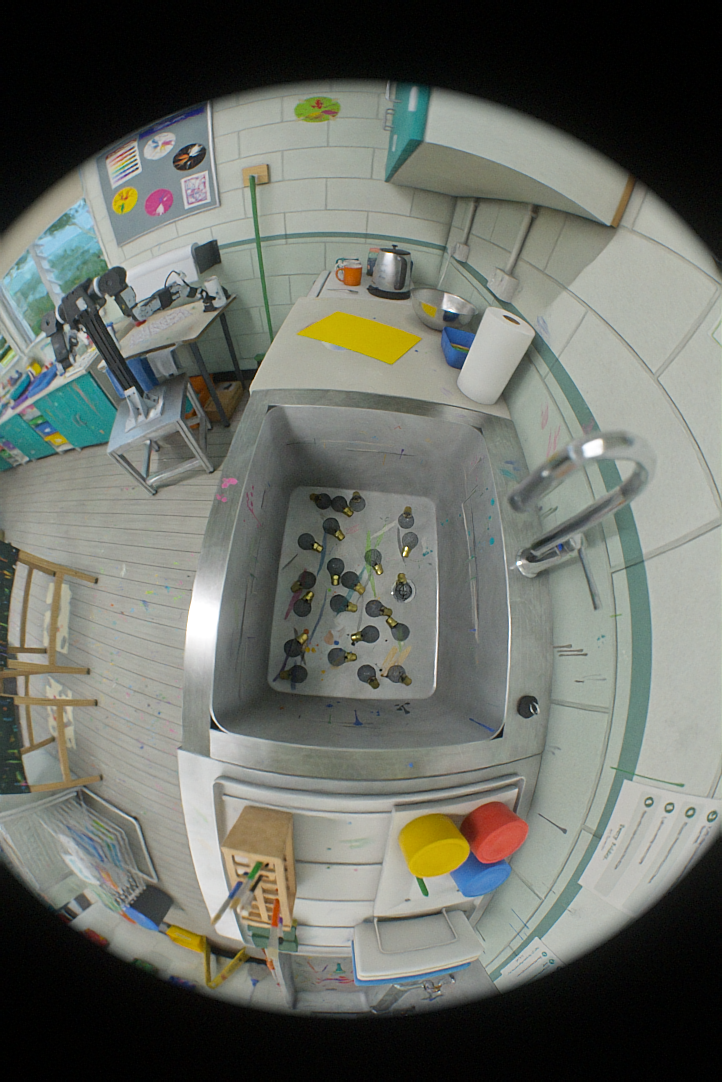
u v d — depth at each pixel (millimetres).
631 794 101
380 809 280
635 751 135
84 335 832
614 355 197
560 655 346
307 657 647
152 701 1010
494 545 454
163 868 569
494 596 437
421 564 737
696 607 114
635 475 149
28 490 1358
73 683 955
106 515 1313
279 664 637
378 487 777
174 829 741
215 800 258
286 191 442
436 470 673
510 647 369
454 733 366
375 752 316
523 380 460
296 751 311
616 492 184
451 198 425
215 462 1447
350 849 250
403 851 208
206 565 390
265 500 558
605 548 279
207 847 227
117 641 1086
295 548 735
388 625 666
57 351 415
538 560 361
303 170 326
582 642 302
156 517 1323
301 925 150
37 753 599
